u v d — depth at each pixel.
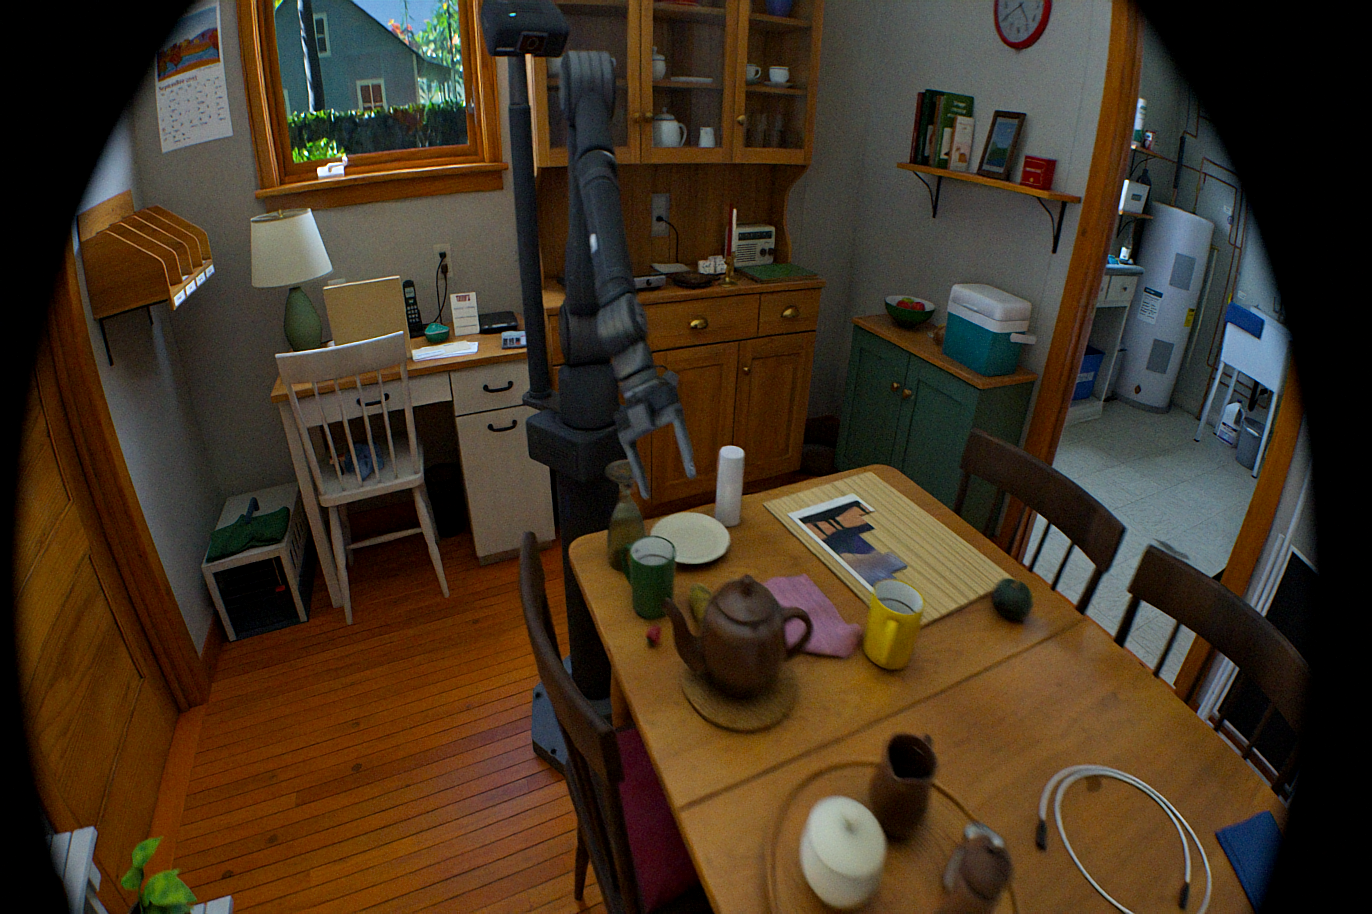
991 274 2.360
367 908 1.426
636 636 1.011
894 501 1.358
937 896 0.644
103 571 1.491
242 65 1.756
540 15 1.104
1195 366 4.110
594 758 0.726
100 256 1.354
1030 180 1.959
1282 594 1.428
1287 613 1.412
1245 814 0.724
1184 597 0.956
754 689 0.865
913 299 2.680
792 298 2.585
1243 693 1.547
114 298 1.421
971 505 2.408
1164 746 0.830
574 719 0.728
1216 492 3.223
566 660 1.893
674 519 1.264
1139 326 4.034
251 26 1.715
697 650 0.886
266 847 1.526
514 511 2.424
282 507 2.202
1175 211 3.580
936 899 0.641
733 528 1.272
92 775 1.281
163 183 1.805
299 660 2.074
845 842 0.601
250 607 2.277
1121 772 0.793
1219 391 3.958
